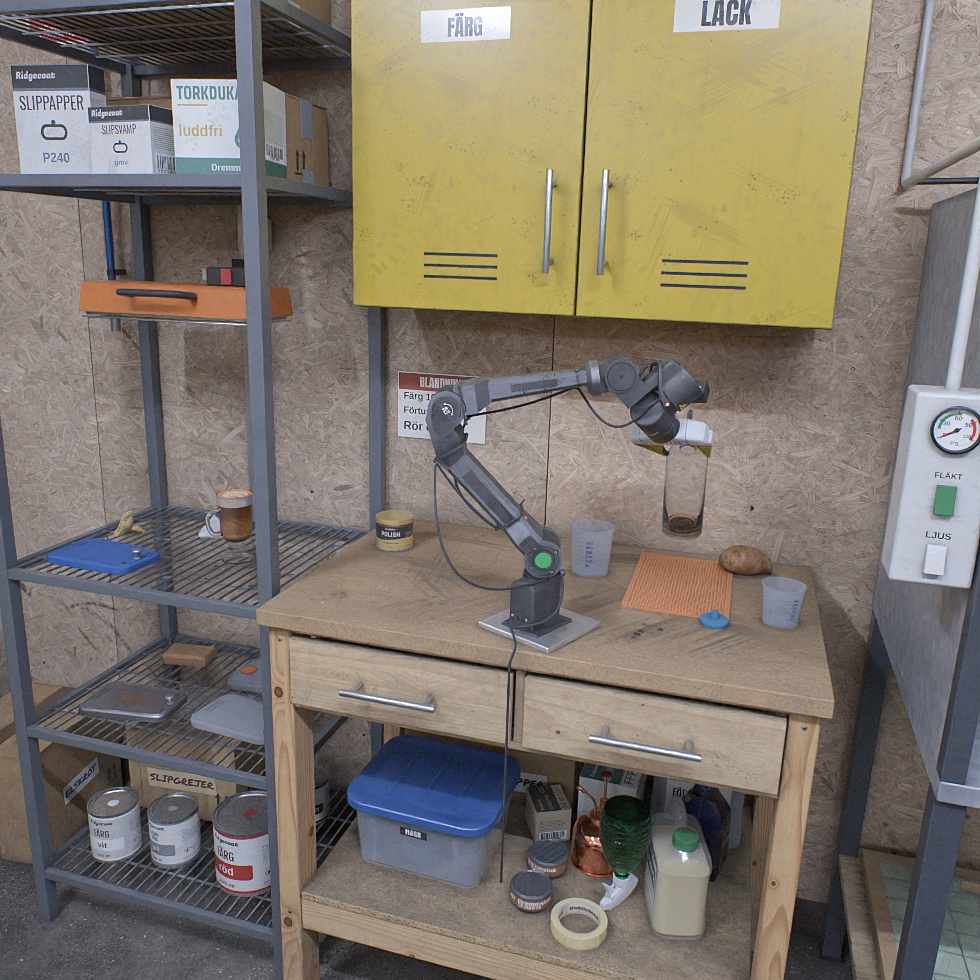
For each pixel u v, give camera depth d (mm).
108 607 2361
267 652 1595
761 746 1279
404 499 2019
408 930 1581
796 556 1786
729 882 1692
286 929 1664
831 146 1336
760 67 1339
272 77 1871
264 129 1479
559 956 1499
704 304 1446
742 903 1637
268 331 1460
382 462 1985
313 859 1675
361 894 1631
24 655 1804
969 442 1011
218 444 2133
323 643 1469
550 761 1882
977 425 1005
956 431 1010
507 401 1889
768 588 1649
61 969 1829
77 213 2095
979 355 1135
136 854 1982
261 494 1517
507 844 1784
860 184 1591
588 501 1889
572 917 1590
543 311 1528
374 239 1588
